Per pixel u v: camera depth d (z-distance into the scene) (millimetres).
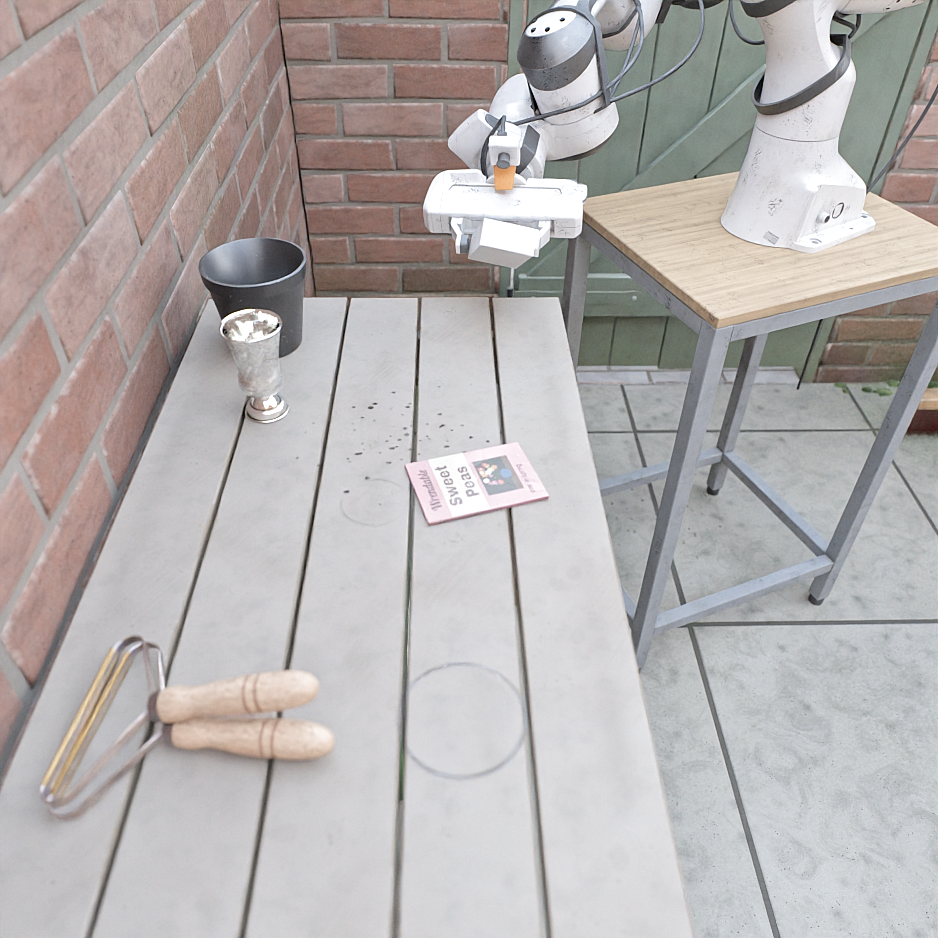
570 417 867
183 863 517
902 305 2063
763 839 1283
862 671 1520
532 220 1014
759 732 1423
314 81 1675
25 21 625
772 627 1594
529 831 534
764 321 1037
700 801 1330
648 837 532
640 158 1801
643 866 518
